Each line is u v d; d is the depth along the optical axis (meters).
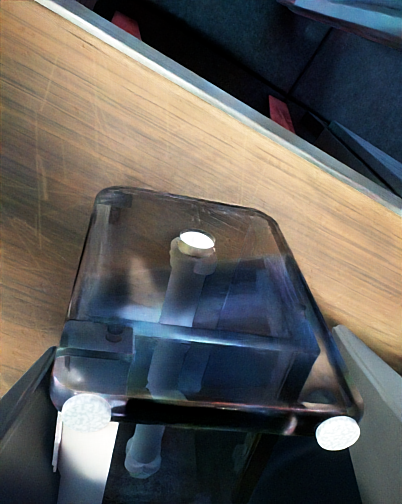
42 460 0.098
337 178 0.161
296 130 0.938
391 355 0.206
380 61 0.884
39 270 0.166
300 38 0.849
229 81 0.876
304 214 0.165
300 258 0.174
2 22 0.125
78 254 0.164
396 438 0.081
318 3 0.600
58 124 0.141
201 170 0.153
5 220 0.155
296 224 0.167
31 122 0.140
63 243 0.162
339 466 0.202
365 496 0.099
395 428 0.081
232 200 0.159
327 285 0.182
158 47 0.834
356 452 0.102
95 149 0.146
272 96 0.896
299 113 0.921
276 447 0.205
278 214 0.164
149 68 0.137
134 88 0.137
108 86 0.136
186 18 0.815
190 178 0.154
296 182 0.158
